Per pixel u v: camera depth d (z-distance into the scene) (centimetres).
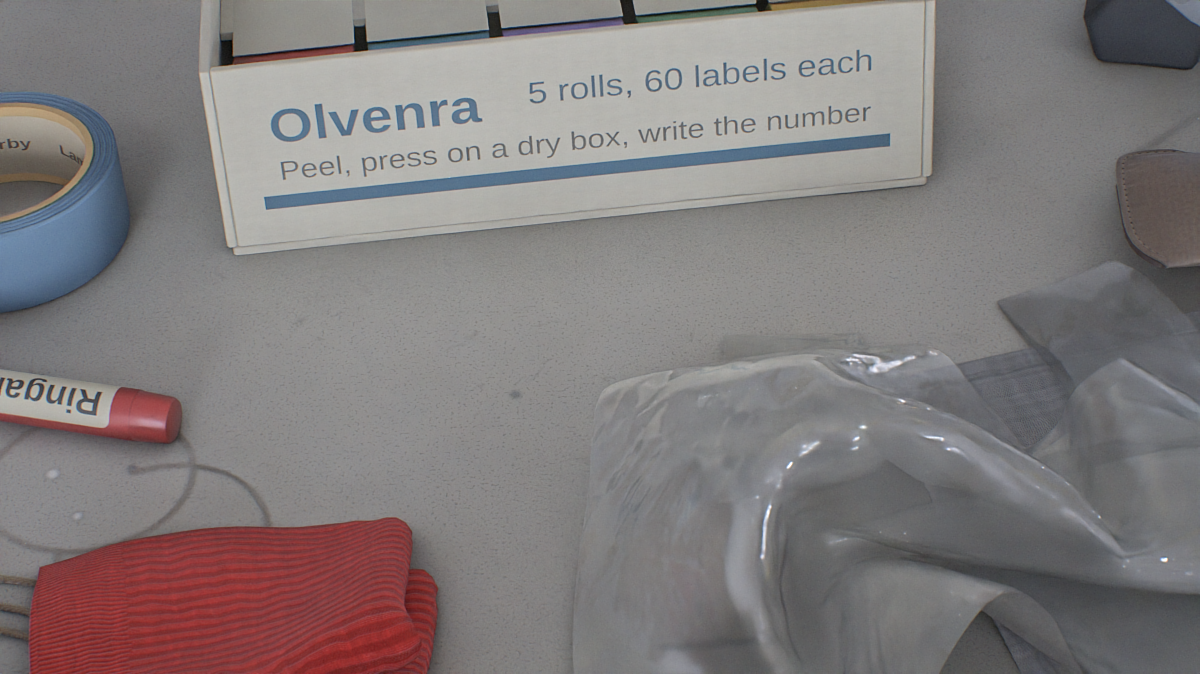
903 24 101.2
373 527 90.7
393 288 102.6
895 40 101.7
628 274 102.6
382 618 83.6
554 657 87.2
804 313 100.2
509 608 89.0
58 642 86.2
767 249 103.4
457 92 101.0
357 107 101.0
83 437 96.7
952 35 114.3
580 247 104.0
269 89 100.1
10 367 100.0
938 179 106.3
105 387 96.0
